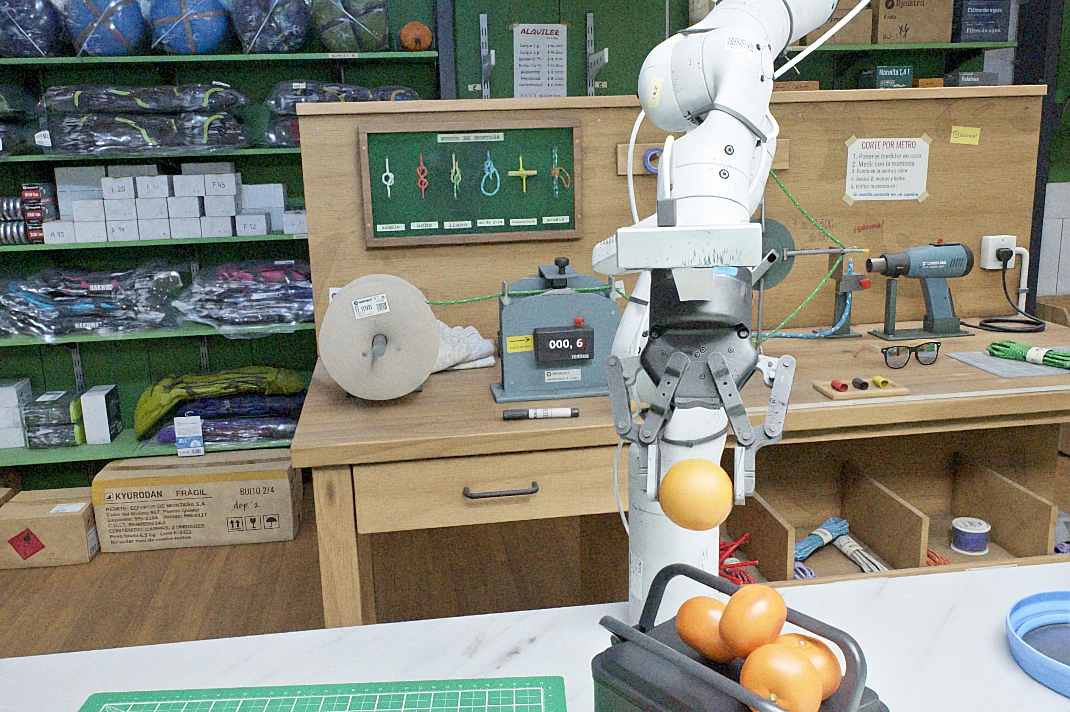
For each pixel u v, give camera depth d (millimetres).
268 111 3674
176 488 3354
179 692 911
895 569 1969
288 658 969
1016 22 3991
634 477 960
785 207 2336
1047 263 4313
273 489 3384
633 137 885
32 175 3600
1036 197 4018
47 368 3760
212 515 3386
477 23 3717
